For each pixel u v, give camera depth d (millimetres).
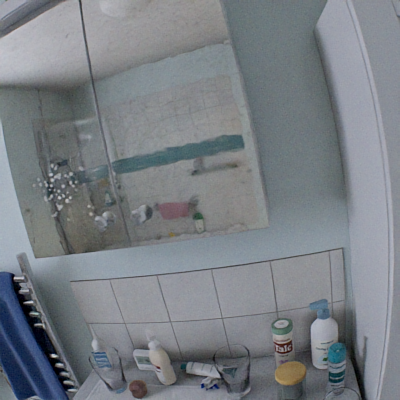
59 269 939
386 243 449
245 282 817
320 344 715
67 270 932
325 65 631
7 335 902
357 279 693
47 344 969
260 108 721
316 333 719
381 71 370
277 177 750
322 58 639
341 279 766
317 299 791
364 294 628
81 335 989
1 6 573
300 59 676
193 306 863
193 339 891
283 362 761
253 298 823
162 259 856
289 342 749
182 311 874
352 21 377
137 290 886
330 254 758
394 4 338
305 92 692
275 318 825
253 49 691
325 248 765
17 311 877
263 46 685
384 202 437
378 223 483
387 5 341
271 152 740
